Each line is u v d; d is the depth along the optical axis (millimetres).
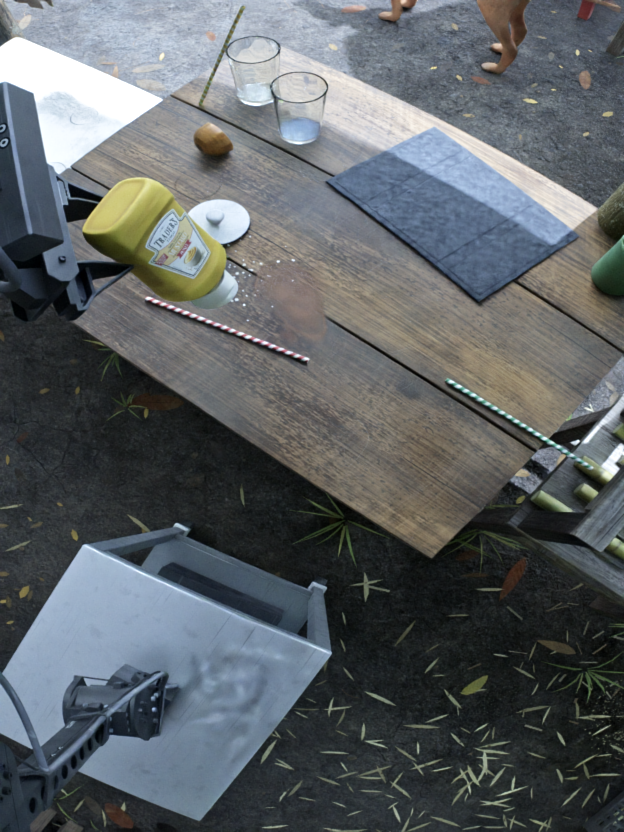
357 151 839
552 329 797
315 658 862
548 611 1602
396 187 824
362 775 1515
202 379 780
